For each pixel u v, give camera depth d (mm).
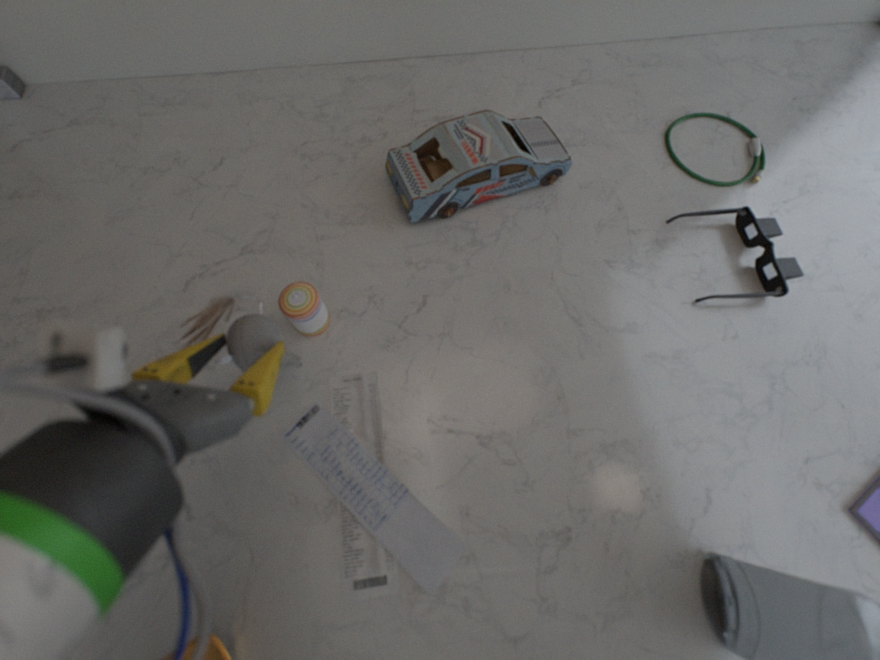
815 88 727
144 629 400
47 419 476
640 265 575
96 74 692
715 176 643
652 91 717
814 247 593
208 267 560
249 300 542
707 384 508
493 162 527
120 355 220
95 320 526
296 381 500
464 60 741
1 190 605
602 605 415
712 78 733
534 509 449
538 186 627
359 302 543
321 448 469
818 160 659
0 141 642
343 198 611
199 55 684
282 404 488
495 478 460
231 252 570
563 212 609
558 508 449
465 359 515
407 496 451
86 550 183
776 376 514
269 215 596
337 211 601
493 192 586
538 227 597
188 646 344
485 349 521
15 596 158
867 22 807
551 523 443
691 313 547
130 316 529
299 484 454
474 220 599
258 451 467
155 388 298
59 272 553
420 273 562
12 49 639
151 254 567
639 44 768
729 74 738
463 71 729
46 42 637
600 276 566
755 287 565
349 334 525
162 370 324
